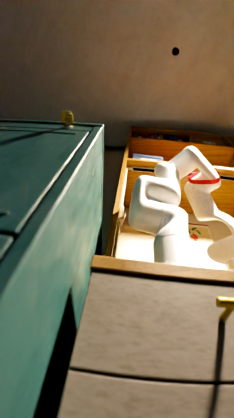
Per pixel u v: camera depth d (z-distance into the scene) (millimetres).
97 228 545
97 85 1716
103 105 1800
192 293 297
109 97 1759
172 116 1787
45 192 237
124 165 1014
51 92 1781
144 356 228
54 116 1895
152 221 594
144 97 1729
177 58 1540
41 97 1812
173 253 474
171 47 1500
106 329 252
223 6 1294
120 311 272
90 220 428
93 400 191
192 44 1473
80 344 236
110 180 1515
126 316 267
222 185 1097
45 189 239
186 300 288
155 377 211
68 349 333
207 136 1555
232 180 1064
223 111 1711
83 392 196
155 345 238
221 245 745
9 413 135
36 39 1556
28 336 172
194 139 1473
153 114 1796
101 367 217
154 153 1411
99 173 484
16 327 149
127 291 297
